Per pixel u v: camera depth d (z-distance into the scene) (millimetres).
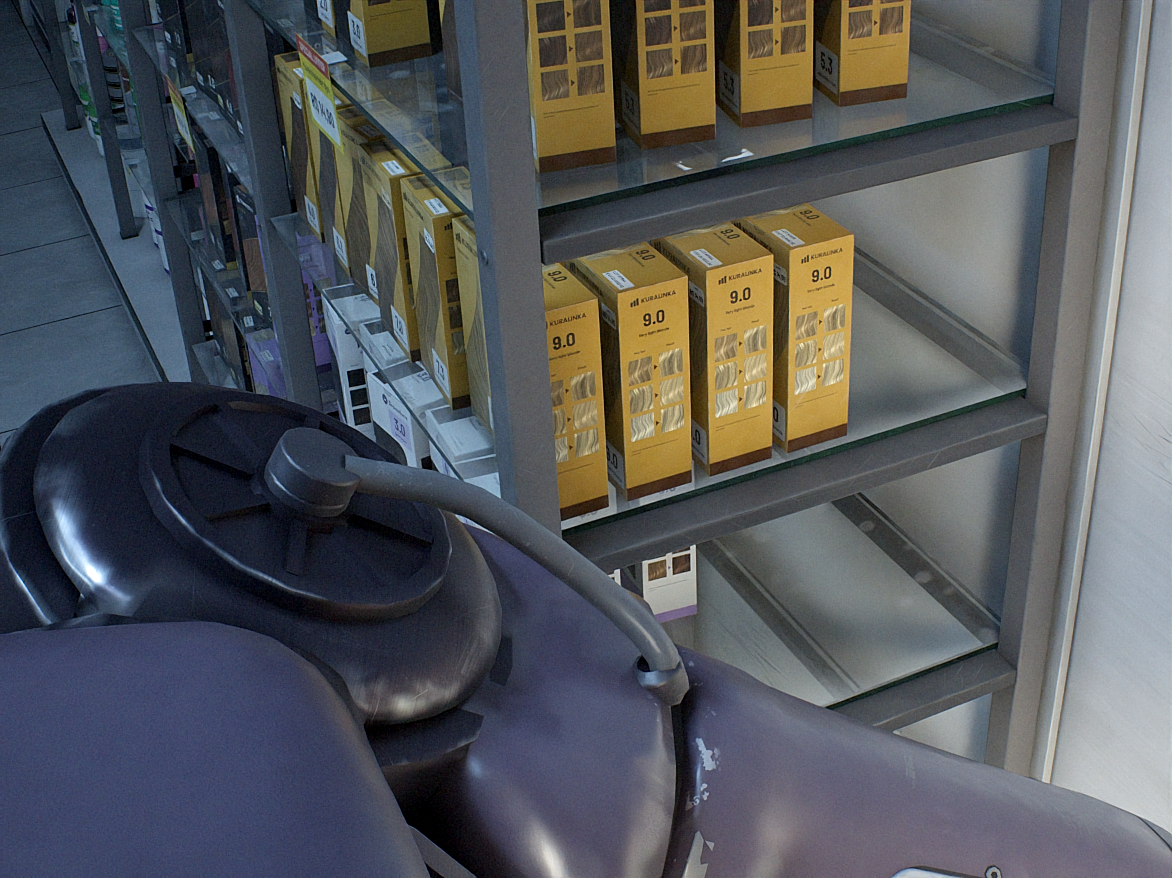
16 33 5068
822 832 303
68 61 3489
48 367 3134
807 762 309
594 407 1062
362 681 258
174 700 169
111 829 153
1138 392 1165
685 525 1096
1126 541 1224
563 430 1060
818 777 308
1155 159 1081
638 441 1090
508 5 861
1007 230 1241
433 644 273
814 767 309
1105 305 1155
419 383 1436
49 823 154
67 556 252
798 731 316
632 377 1063
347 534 276
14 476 269
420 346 1279
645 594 1368
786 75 1045
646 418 1084
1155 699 1240
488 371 1108
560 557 294
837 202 1466
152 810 155
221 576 257
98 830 153
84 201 3502
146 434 272
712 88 1024
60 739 165
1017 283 1247
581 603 315
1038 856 322
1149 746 1262
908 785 319
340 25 1244
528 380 981
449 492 283
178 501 260
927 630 1522
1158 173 1082
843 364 1135
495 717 281
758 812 296
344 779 161
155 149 2207
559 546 294
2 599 253
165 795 157
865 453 1160
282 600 258
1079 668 1326
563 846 270
